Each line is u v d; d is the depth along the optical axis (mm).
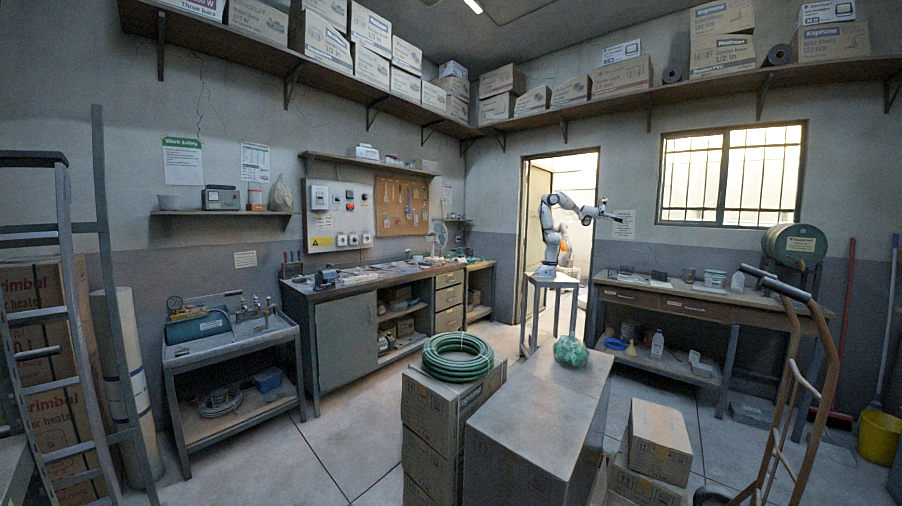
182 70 1542
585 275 5771
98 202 918
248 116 1858
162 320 1583
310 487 1345
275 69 1869
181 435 1276
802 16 1460
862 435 1297
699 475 1379
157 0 1162
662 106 2318
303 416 1793
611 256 2710
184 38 1437
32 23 971
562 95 2575
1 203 986
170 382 1237
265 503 1237
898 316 1404
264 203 1997
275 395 1759
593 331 2368
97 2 1179
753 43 1852
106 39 1245
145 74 1408
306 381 1916
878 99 1399
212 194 1587
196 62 1591
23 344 871
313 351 1799
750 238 1990
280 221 2097
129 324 1177
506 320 3607
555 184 6060
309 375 1860
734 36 1694
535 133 3148
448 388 1035
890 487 1017
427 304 2736
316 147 2261
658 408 1188
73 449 787
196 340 1536
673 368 2037
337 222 2358
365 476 1430
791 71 1547
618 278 2316
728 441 1591
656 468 997
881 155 1425
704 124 2129
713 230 2151
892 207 1407
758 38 1826
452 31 2644
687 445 970
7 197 1005
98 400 1145
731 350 1736
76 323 820
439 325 2785
